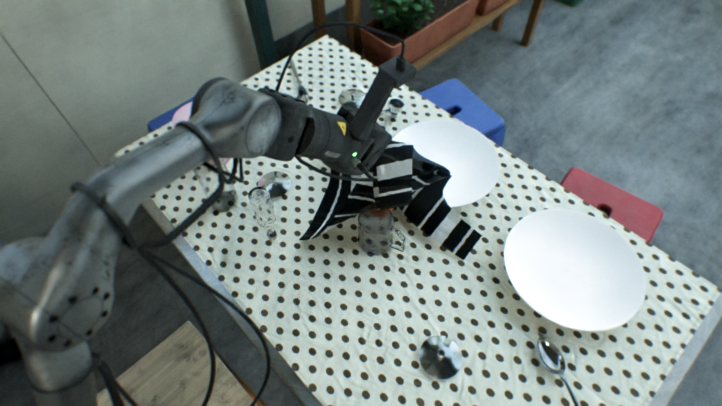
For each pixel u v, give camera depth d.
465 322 0.778
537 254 0.843
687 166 1.918
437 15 1.738
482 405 0.700
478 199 0.883
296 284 0.827
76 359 0.386
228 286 0.828
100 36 1.480
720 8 2.597
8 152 1.493
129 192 0.354
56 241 0.321
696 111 2.110
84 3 1.391
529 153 1.980
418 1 1.649
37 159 1.574
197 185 0.968
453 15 1.745
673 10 2.595
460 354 0.740
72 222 0.326
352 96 1.101
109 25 1.480
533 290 0.794
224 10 1.739
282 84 1.157
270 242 0.881
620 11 2.601
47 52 1.400
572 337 0.759
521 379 0.721
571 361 0.736
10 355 1.459
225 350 1.499
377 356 0.747
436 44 1.800
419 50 1.735
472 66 2.338
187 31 1.683
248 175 0.981
